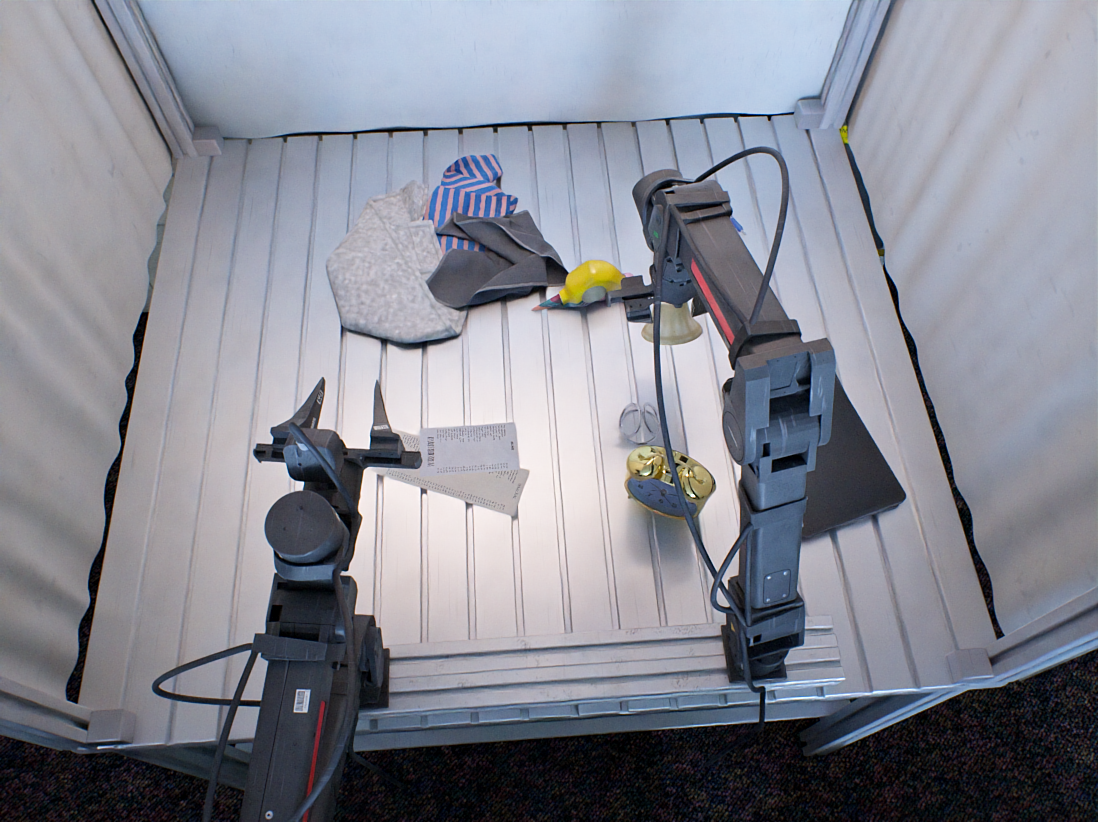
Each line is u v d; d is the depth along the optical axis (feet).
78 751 3.438
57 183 3.625
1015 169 3.369
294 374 4.226
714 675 3.457
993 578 3.745
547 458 4.025
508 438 4.070
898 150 4.386
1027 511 3.429
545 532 3.853
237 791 5.795
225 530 3.841
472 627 3.688
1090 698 6.136
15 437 3.214
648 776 5.868
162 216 6.227
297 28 4.387
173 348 4.290
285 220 4.685
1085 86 2.939
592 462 4.018
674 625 3.533
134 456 4.008
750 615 2.983
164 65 4.469
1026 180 3.318
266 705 2.515
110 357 4.054
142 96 4.552
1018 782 5.868
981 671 3.465
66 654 3.485
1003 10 3.399
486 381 4.218
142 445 4.035
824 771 5.892
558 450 4.046
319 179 4.827
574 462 4.017
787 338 2.534
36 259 3.451
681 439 4.123
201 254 4.570
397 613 3.673
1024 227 3.330
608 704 3.505
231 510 3.887
